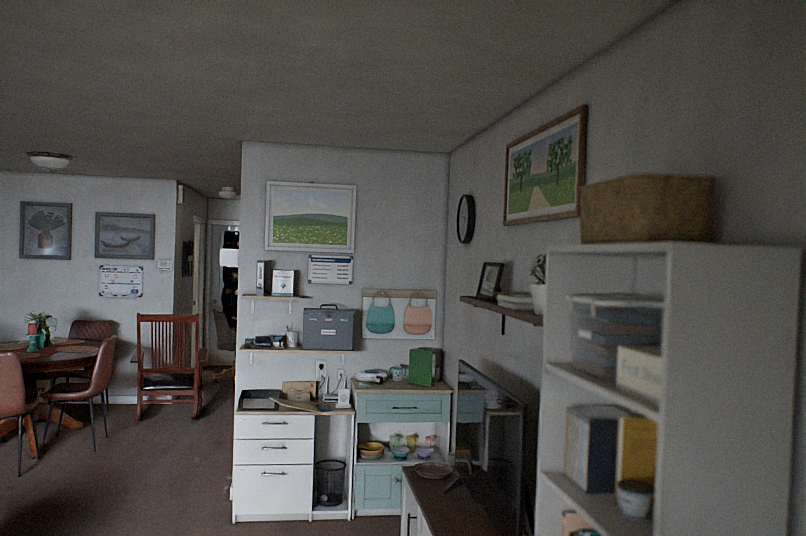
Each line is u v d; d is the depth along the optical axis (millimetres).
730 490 1307
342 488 4279
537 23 2018
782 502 1325
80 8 2029
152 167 6051
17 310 6881
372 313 4541
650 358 1421
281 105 3282
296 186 4451
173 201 7074
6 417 4831
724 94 1596
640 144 1990
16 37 2340
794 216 1356
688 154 1739
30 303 6897
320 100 3144
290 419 4090
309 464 4122
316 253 4496
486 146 3684
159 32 2230
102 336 6723
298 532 3982
